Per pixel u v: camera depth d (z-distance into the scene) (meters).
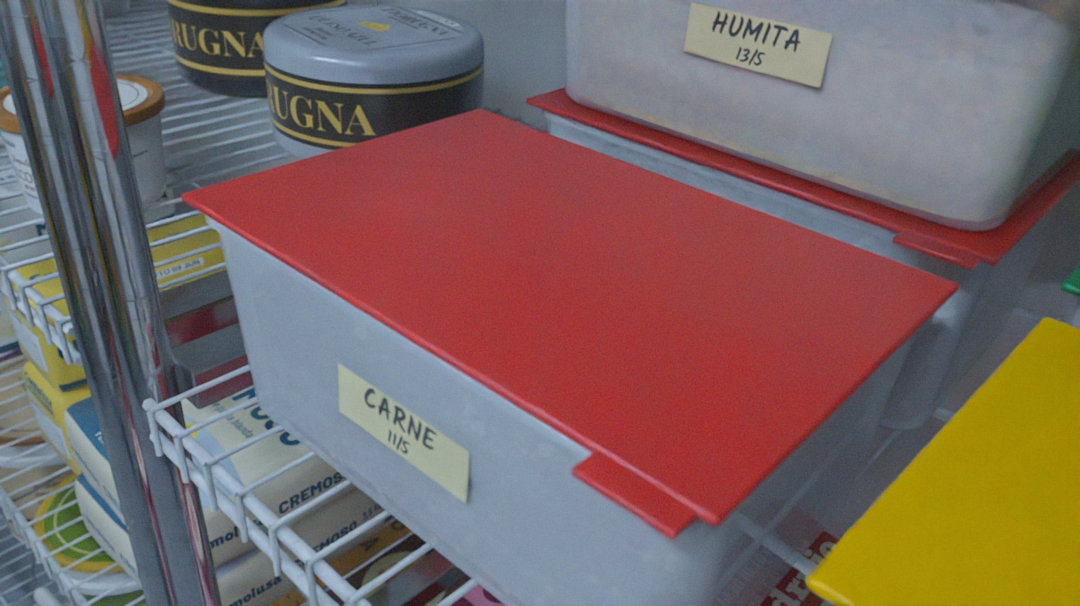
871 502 0.756
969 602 0.204
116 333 0.423
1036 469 0.248
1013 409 0.272
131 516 0.539
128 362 0.430
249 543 0.724
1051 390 0.282
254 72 0.803
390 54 0.644
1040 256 0.590
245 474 0.714
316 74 0.645
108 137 0.373
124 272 0.404
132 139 0.578
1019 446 0.256
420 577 0.821
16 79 0.397
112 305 0.414
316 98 0.654
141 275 0.410
